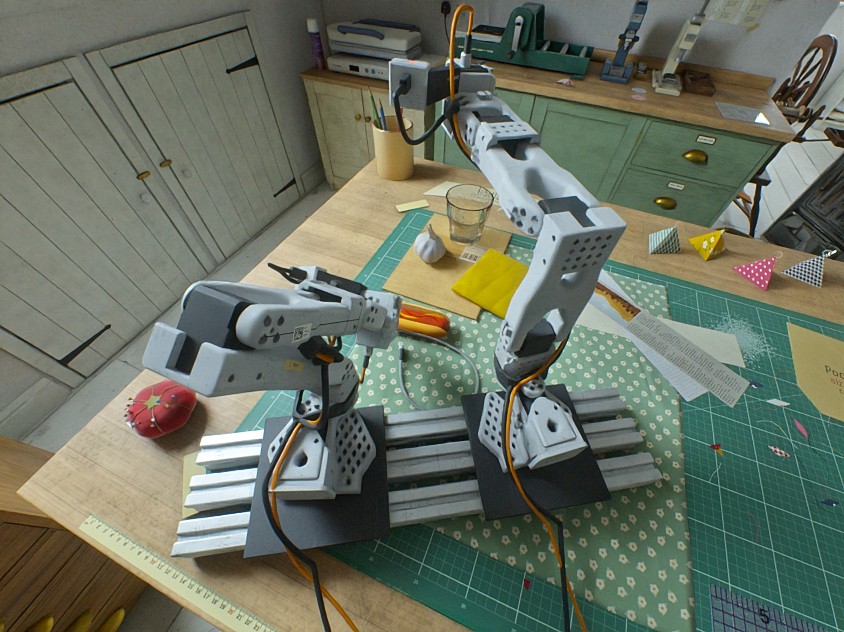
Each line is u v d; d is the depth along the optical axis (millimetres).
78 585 746
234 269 1864
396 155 726
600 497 340
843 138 1707
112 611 857
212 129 1581
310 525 316
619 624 306
